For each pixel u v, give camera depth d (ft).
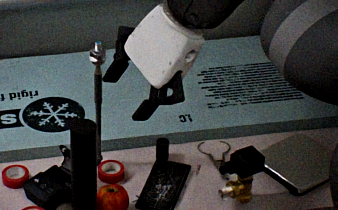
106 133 7.114
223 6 4.654
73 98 7.496
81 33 8.215
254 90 7.587
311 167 6.833
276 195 6.682
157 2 8.189
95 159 6.125
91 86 7.639
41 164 6.972
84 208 6.268
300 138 7.117
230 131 7.206
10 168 6.829
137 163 6.978
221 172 6.432
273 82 7.682
